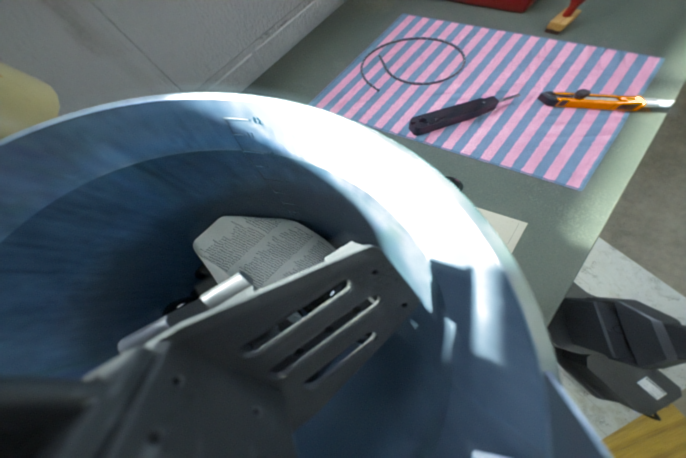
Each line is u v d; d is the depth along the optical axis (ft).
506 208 1.056
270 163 0.508
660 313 0.832
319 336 0.285
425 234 0.349
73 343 0.570
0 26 0.747
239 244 0.807
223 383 0.172
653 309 0.854
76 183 0.487
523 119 1.199
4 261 0.479
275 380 0.217
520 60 1.335
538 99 1.231
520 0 1.408
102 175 0.497
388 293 0.254
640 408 1.056
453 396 0.299
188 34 1.136
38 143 0.414
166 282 0.812
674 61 1.226
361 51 1.503
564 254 0.965
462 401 0.284
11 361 0.478
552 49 1.337
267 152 0.468
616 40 1.314
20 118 0.504
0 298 0.483
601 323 0.950
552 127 1.165
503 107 1.238
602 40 1.324
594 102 1.137
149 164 0.510
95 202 0.538
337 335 0.240
